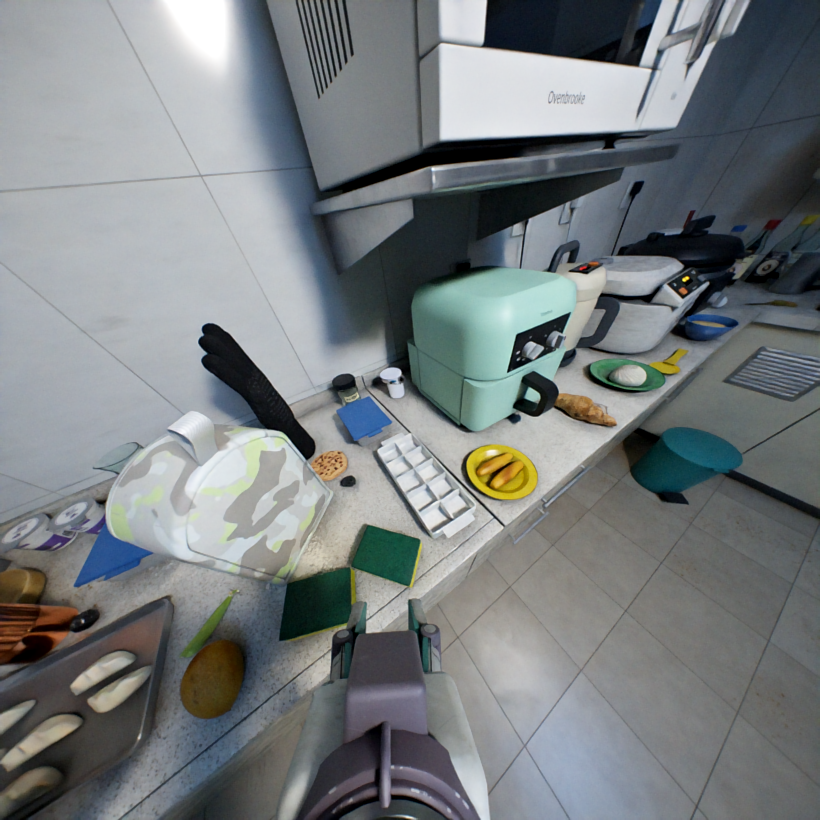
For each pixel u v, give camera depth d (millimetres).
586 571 988
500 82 196
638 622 859
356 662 99
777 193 999
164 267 398
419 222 577
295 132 390
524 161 238
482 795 75
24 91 266
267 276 479
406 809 66
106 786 255
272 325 535
